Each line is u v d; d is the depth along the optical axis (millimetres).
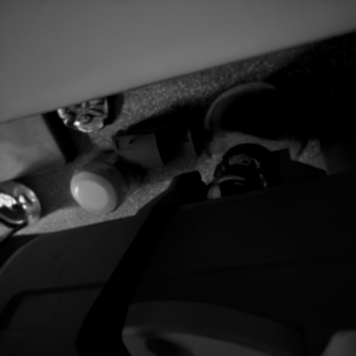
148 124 328
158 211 118
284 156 138
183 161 336
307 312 64
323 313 60
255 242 84
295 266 75
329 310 62
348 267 69
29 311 101
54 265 116
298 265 75
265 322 56
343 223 78
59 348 78
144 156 284
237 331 54
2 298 110
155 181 360
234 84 283
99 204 319
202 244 92
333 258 72
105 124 334
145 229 103
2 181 405
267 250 80
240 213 98
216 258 85
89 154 369
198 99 299
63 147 356
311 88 266
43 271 115
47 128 342
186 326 55
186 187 153
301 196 94
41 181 415
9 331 92
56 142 349
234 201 106
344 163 200
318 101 269
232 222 96
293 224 85
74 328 82
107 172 309
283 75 267
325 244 74
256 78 275
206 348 56
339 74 255
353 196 85
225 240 90
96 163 320
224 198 111
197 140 291
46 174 406
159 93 308
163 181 357
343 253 70
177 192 153
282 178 138
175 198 153
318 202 88
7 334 91
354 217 78
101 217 414
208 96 295
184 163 337
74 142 368
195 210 110
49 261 120
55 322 91
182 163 338
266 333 54
